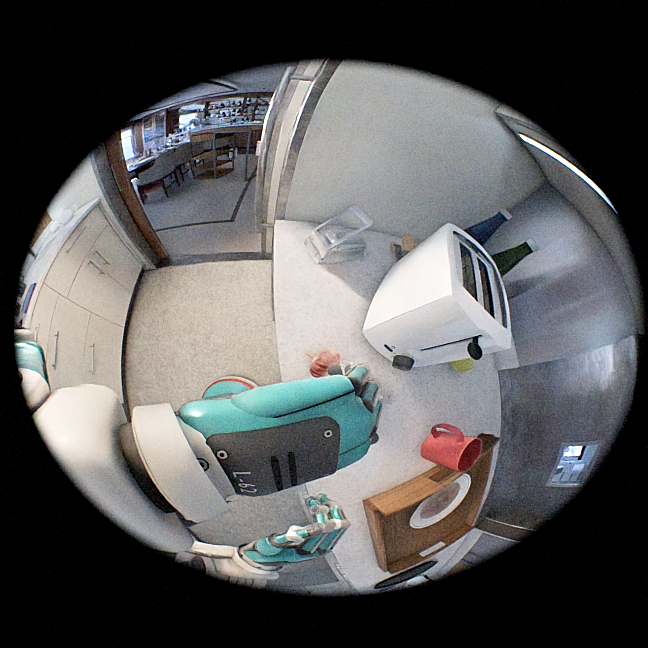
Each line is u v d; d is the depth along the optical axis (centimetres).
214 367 99.1
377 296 30.1
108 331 58.3
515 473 24.9
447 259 16.1
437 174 22.5
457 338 17.1
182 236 119.0
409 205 33.6
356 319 32.1
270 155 46.9
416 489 19.8
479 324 13.8
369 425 6.1
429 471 24.7
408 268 23.9
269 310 122.1
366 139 15.8
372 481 22.4
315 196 30.3
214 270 119.1
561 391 22.6
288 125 30.8
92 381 37.7
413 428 28.1
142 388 76.1
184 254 115.0
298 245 34.3
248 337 112.0
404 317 20.1
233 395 5.2
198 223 128.0
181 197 132.7
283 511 70.2
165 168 81.1
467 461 20.2
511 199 22.9
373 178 25.8
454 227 21.5
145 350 85.2
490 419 34.9
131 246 68.8
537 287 27.6
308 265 33.2
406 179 25.4
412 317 19.1
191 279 111.4
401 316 20.4
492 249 38.8
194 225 126.1
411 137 13.9
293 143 16.5
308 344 28.2
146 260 89.4
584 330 14.5
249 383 94.9
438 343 19.8
